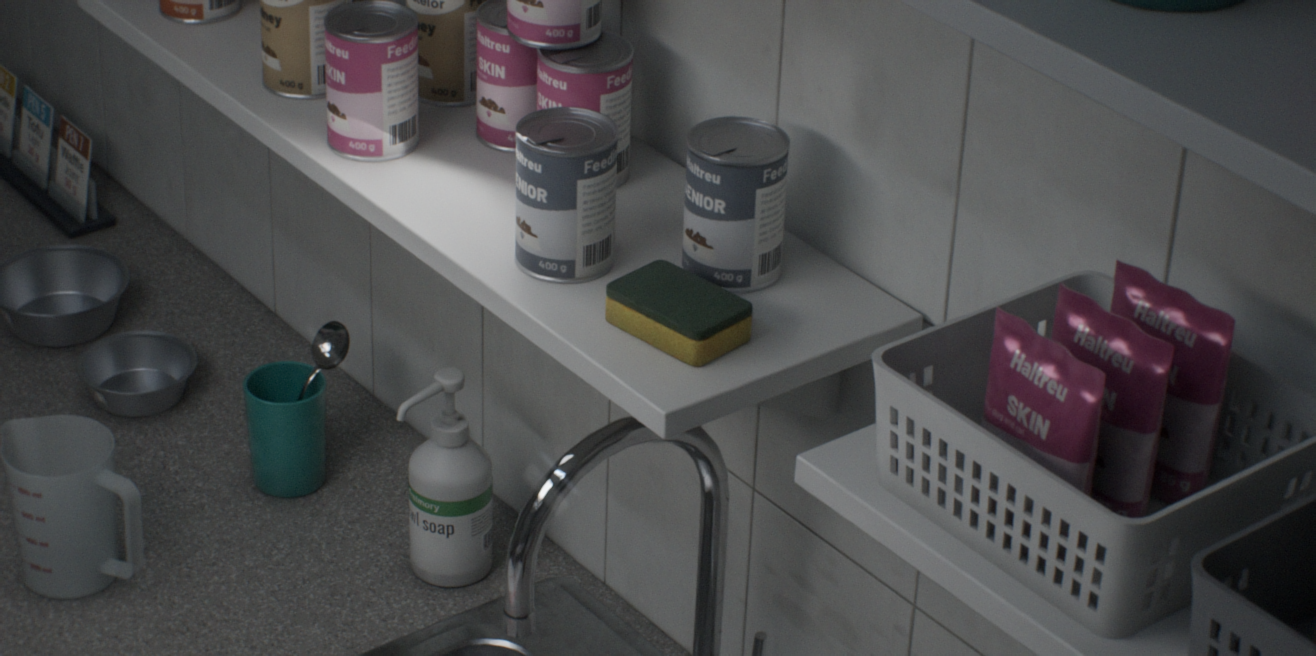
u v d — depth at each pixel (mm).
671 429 1819
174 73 2290
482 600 2401
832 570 2139
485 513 2391
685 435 2034
